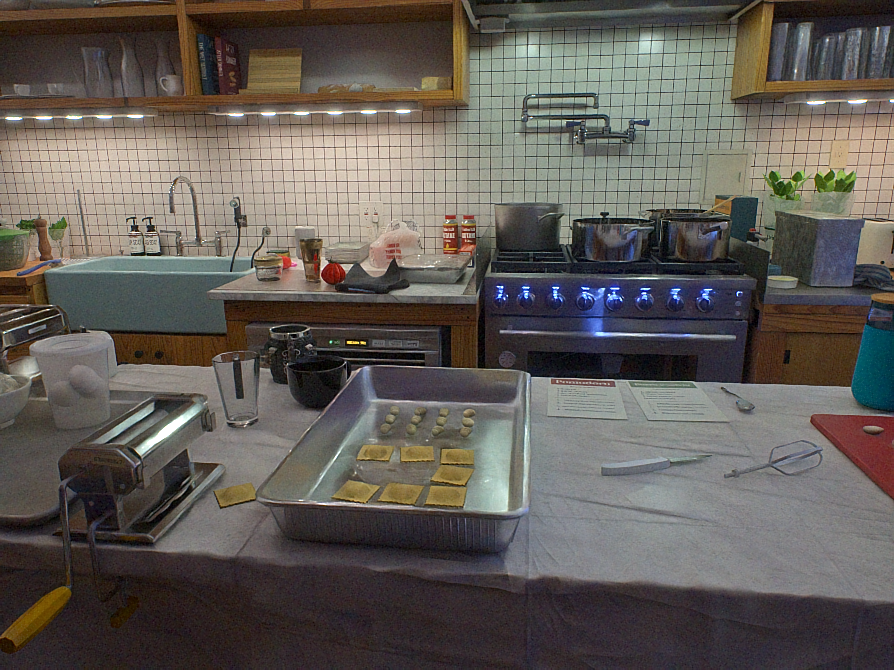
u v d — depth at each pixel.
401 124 2.982
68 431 1.123
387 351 2.309
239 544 0.791
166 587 0.873
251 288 2.367
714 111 2.803
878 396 1.172
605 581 0.715
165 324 2.758
